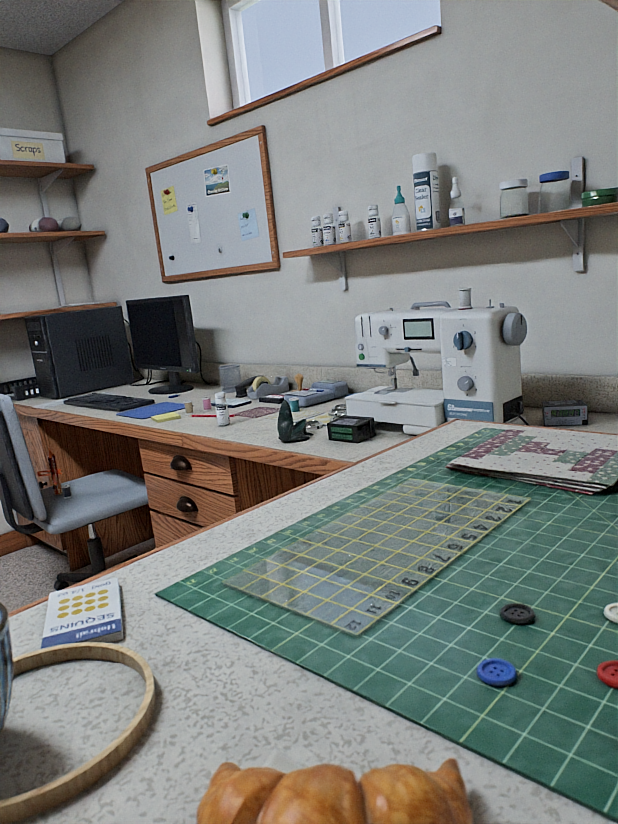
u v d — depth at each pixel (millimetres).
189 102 2383
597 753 327
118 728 388
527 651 416
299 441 1569
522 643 425
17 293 2974
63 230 2937
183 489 1898
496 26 1531
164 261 2703
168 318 2447
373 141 1849
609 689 373
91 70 2796
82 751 372
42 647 474
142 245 2819
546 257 1569
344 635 457
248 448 1576
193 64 2320
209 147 2330
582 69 1420
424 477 778
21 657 458
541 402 1643
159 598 548
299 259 2162
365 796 265
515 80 1527
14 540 3032
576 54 1421
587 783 309
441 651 426
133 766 356
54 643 478
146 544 2959
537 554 549
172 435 1815
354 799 257
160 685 426
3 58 2857
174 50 2377
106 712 404
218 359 2610
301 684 412
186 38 2316
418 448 914
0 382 2947
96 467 2791
